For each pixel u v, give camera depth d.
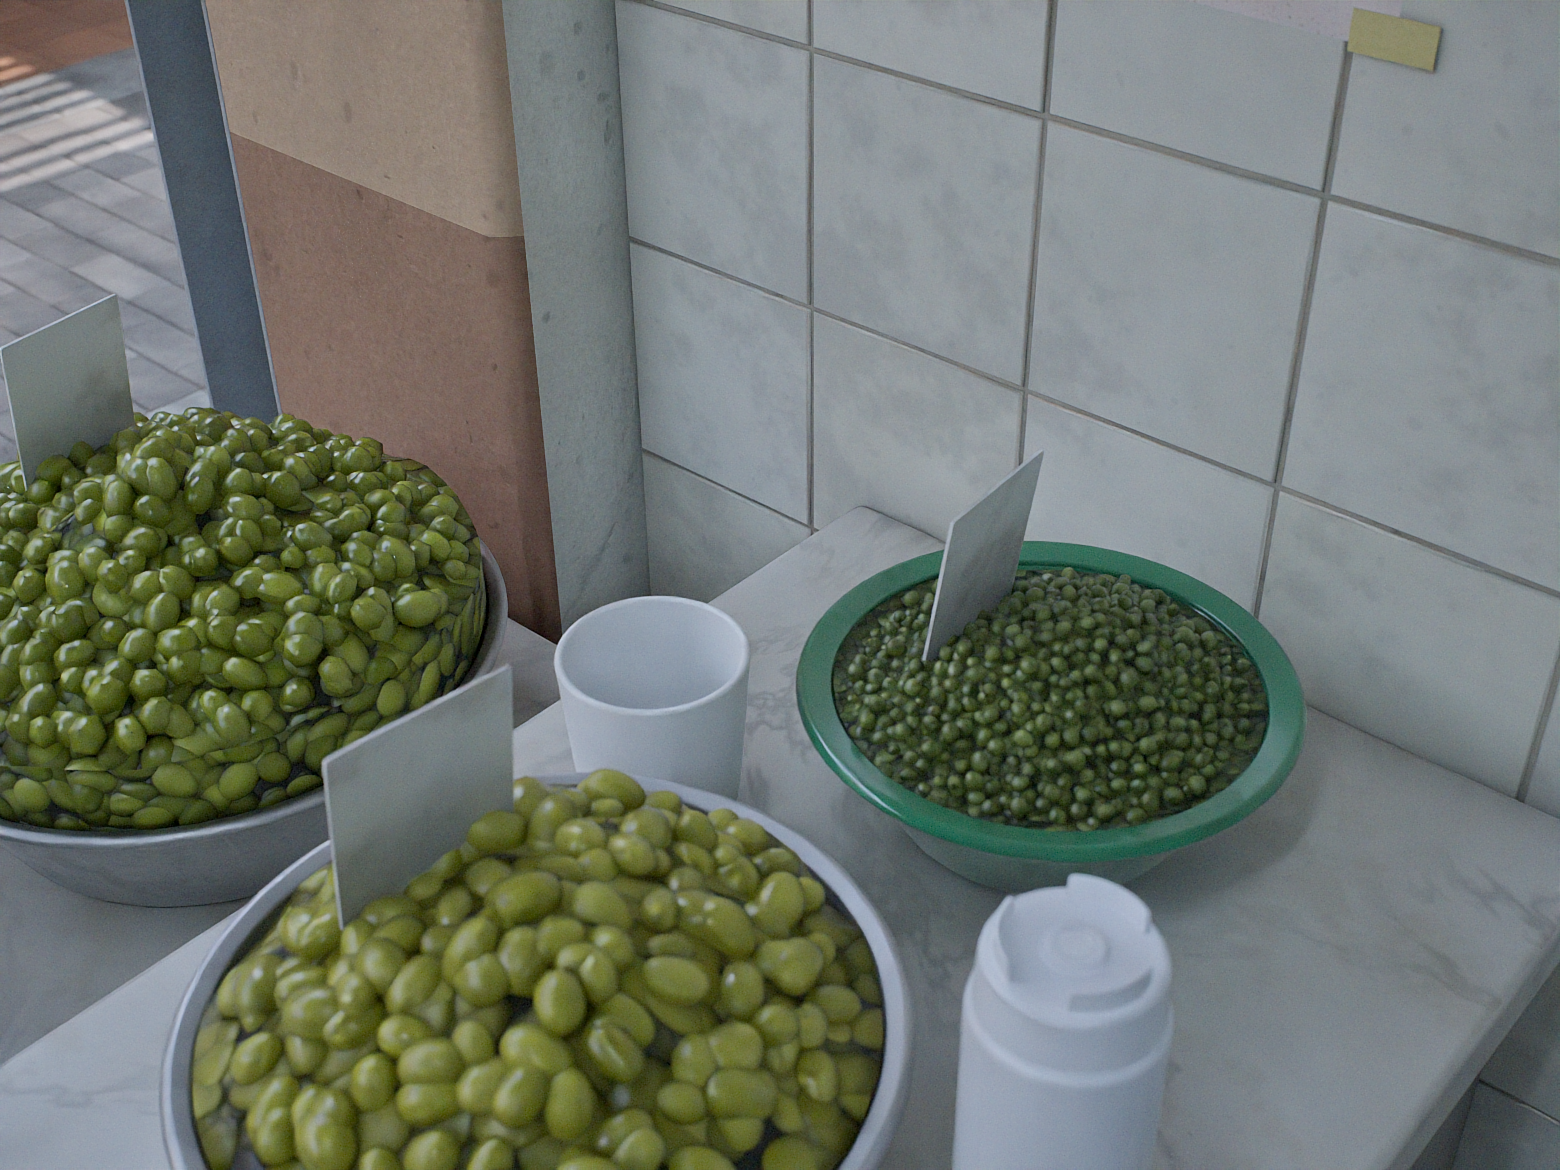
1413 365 0.831
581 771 0.837
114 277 3.511
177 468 0.977
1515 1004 0.804
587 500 1.217
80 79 4.371
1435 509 0.855
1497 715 0.882
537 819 0.688
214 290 1.388
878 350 1.048
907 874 0.852
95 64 4.453
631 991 0.625
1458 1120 0.985
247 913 0.719
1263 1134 0.732
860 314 1.045
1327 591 0.916
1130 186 0.888
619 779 0.729
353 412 1.275
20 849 0.958
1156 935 0.569
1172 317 0.905
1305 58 0.800
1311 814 0.881
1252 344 0.881
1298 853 0.860
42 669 0.919
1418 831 0.871
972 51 0.914
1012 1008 0.549
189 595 0.942
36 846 0.914
